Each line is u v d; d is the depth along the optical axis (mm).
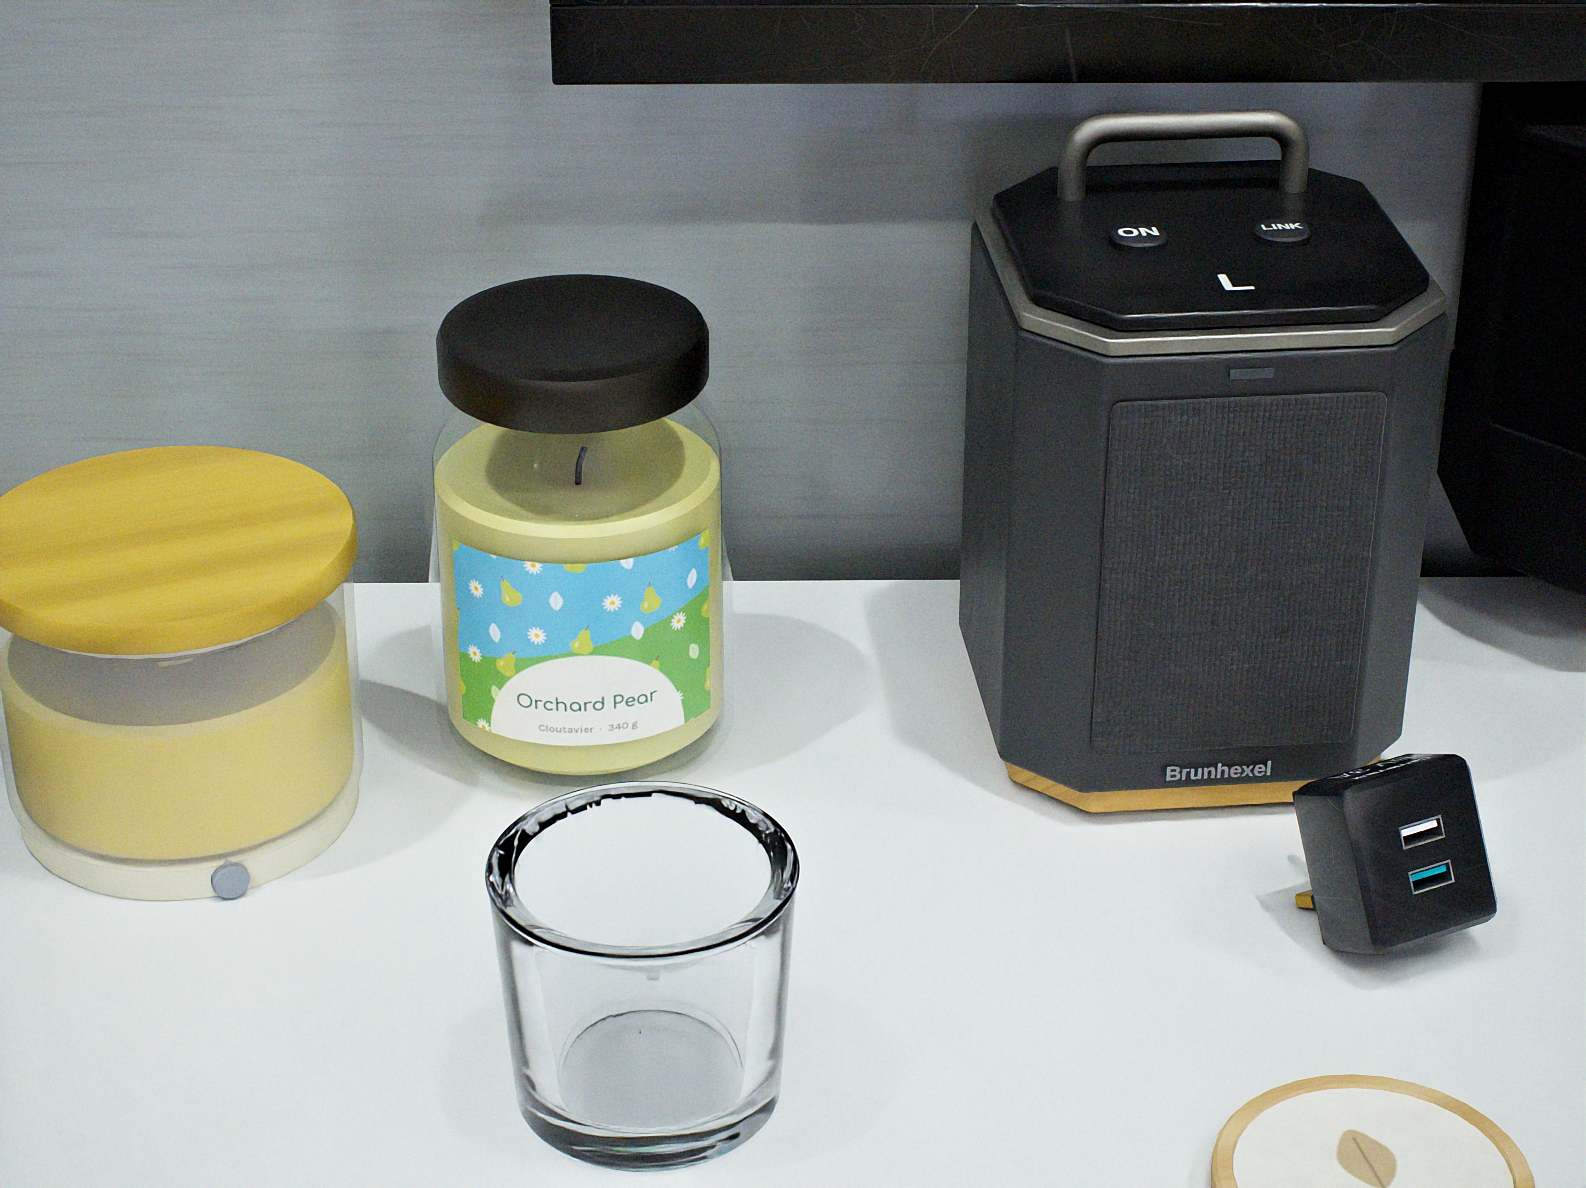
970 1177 736
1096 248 836
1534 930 825
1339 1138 738
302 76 938
